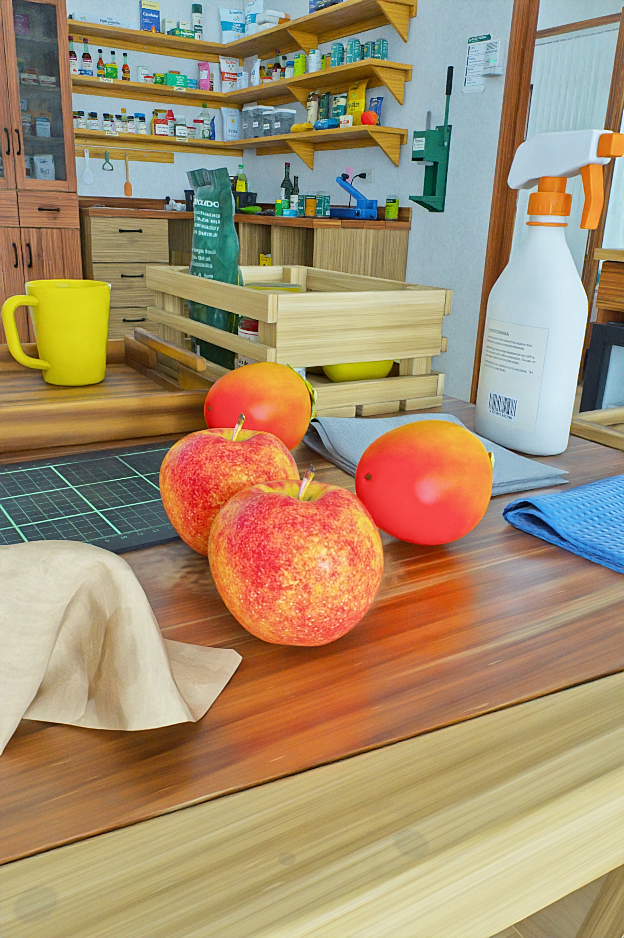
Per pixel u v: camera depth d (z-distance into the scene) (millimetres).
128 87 4481
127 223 4312
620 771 276
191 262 821
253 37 4321
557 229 601
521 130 3233
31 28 4257
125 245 4343
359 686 318
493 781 268
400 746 284
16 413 586
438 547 455
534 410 623
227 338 724
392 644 350
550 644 356
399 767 273
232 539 324
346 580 316
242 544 320
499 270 3395
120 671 270
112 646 276
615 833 283
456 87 3378
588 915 795
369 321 707
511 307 623
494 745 286
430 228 3653
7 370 839
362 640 353
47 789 256
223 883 223
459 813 253
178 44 4567
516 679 328
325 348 690
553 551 455
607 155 549
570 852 271
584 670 336
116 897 218
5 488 511
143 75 4551
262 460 400
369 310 704
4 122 3934
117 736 283
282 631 326
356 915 221
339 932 220
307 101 4206
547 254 599
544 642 357
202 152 4967
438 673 330
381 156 3889
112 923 210
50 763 268
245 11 4554
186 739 283
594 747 287
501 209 3306
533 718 303
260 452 403
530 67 3158
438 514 414
